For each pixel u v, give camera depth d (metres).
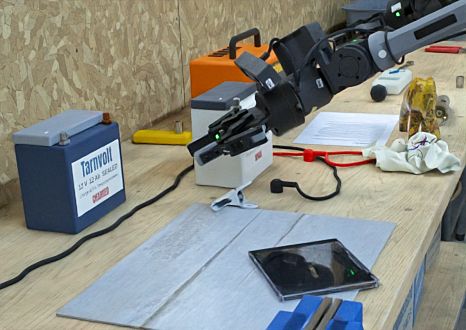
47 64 1.382
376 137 1.614
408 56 2.410
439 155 1.398
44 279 1.048
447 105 1.690
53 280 1.045
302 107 1.223
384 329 0.929
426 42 1.122
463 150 1.522
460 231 3.400
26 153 1.160
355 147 1.558
